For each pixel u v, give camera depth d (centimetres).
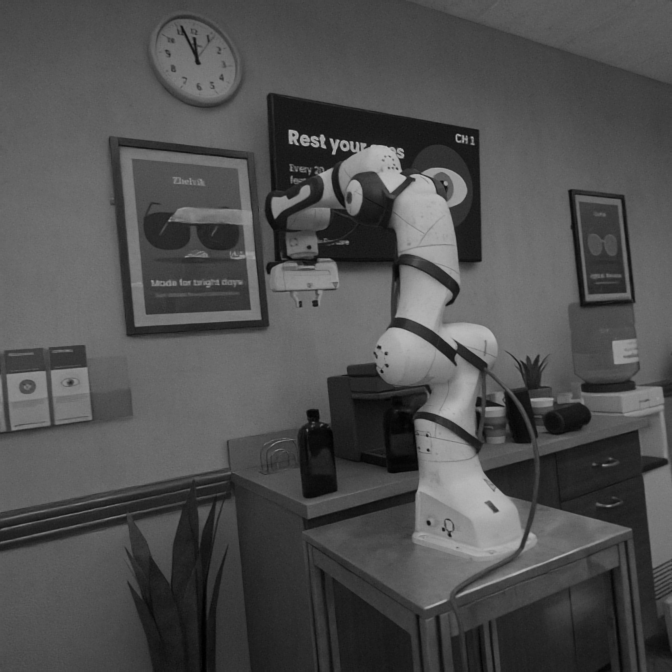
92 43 160.5
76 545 150.1
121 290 160.3
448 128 217.4
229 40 178.6
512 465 164.0
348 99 206.4
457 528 90.3
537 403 186.5
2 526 139.2
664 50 286.4
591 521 97.4
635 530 193.7
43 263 150.3
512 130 253.0
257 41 188.2
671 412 306.9
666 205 317.8
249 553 164.5
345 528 106.4
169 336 166.6
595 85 289.0
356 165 111.3
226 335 175.9
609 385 232.0
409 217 96.9
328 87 202.1
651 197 310.1
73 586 149.1
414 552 90.8
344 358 198.3
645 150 310.0
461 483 93.0
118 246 160.7
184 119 173.3
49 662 145.1
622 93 301.6
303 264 161.6
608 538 89.3
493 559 84.6
